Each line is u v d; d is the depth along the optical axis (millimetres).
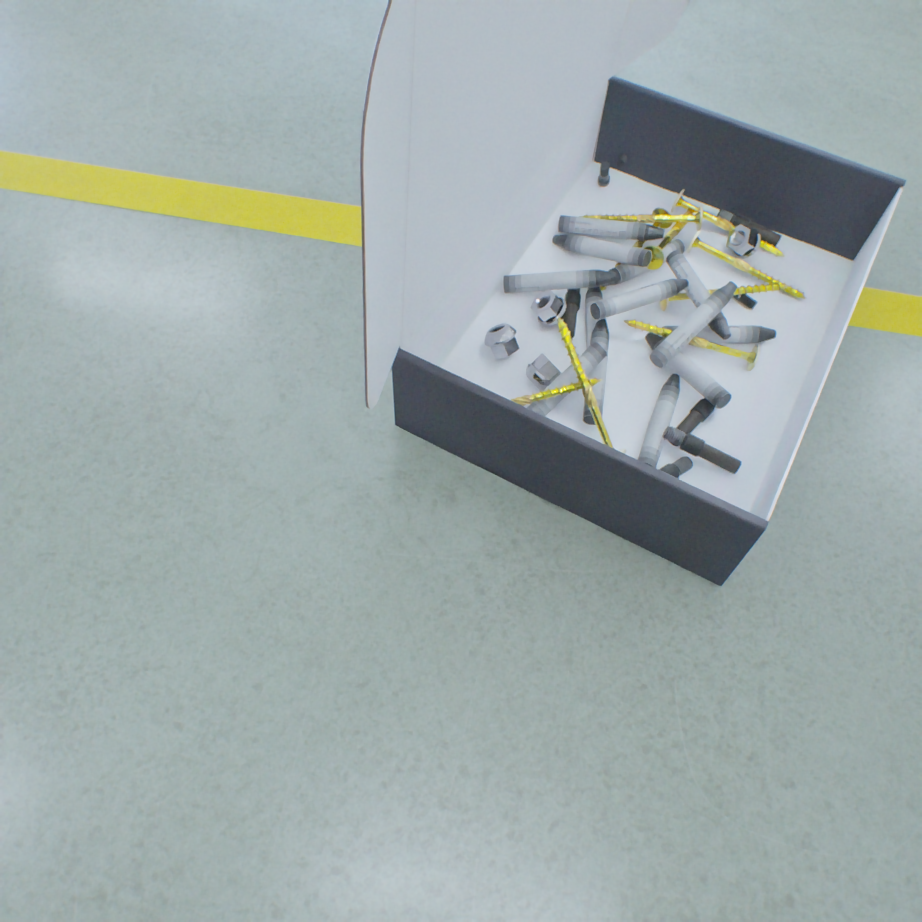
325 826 418
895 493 536
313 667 460
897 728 455
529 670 464
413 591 487
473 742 442
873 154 718
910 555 512
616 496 477
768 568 504
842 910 407
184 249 626
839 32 817
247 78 740
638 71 769
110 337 578
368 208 310
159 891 400
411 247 426
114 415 544
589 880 409
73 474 519
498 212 537
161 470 523
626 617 483
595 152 688
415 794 427
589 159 687
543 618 481
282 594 483
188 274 613
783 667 471
